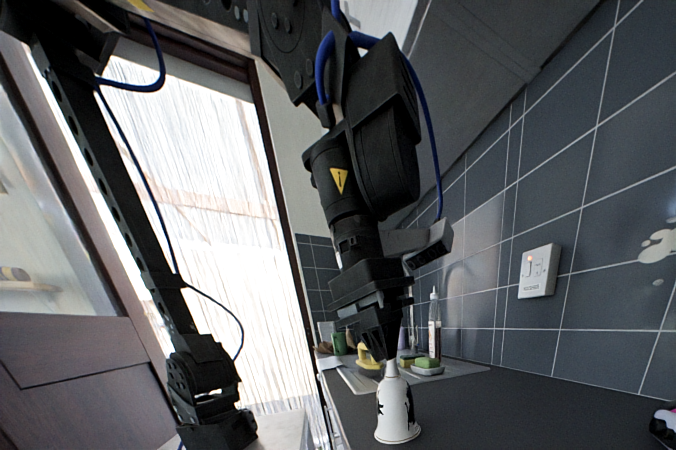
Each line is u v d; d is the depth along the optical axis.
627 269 0.440
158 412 1.213
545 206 0.553
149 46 1.061
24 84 0.862
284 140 1.194
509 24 0.424
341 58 0.167
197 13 0.204
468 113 0.603
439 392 0.536
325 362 0.994
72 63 0.289
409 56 0.469
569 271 0.533
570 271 0.532
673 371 0.411
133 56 1.054
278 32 0.177
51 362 0.776
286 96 1.152
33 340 0.739
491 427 0.353
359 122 0.183
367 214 0.233
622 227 0.435
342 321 0.268
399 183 0.197
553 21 0.422
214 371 0.422
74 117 0.295
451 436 0.331
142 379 1.152
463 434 0.335
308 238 1.361
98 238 1.046
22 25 0.264
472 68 0.496
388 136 0.179
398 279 0.238
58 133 0.995
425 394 0.526
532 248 0.603
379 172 0.193
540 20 0.420
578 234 0.502
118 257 1.185
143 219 0.349
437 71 0.499
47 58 0.275
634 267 0.431
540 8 0.404
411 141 0.207
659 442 0.294
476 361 0.902
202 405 0.421
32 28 0.267
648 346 0.435
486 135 0.661
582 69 0.442
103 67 0.313
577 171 0.481
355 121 0.184
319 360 1.062
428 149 0.724
